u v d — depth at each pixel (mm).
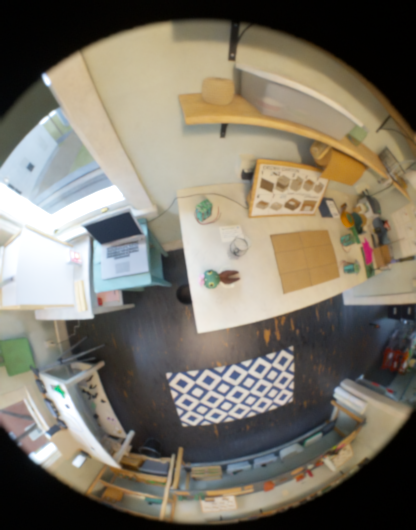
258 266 643
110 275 782
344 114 99
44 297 517
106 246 810
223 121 208
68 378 1132
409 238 407
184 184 679
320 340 1424
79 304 737
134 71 106
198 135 402
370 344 1355
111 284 789
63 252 718
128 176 514
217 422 1259
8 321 553
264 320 1480
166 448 1142
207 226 671
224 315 610
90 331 1442
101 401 1106
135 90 174
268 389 1336
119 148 362
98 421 1068
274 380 1355
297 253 646
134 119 278
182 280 1546
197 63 117
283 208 641
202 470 813
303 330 1453
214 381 1368
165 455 1099
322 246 654
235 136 416
